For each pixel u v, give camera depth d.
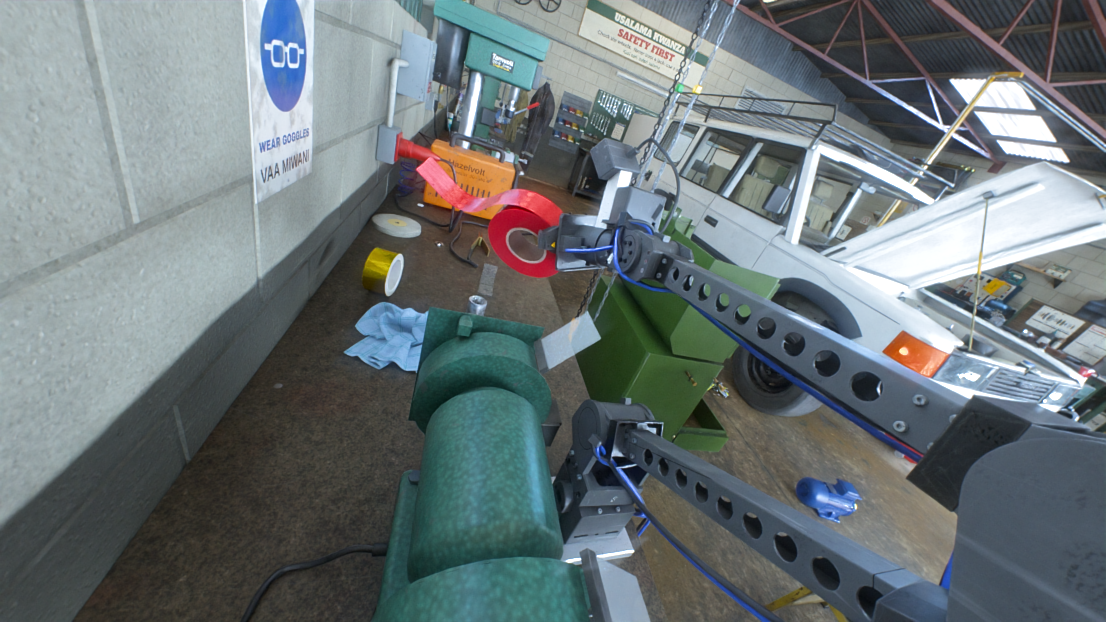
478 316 0.470
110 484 0.332
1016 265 6.681
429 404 0.456
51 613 0.294
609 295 2.160
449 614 0.224
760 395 2.722
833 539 0.243
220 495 0.430
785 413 2.532
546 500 0.336
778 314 0.287
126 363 0.326
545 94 6.994
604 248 0.509
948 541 2.235
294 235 0.636
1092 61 4.253
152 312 0.345
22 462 0.251
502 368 0.446
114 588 0.340
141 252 0.319
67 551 0.299
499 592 0.233
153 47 0.291
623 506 0.504
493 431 0.364
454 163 1.427
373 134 1.050
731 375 3.150
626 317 1.929
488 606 0.226
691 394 1.895
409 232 1.185
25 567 0.269
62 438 0.278
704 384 1.871
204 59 0.348
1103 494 0.129
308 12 0.524
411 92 1.248
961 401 0.193
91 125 0.255
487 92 2.815
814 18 6.336
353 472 0.504
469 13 1.564
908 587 0.199
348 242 1.006
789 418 2.859
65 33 0.227
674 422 1.995
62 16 0.224
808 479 2.073
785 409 2.516
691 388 1.869
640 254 0.454
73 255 0.263
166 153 0.325
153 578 0.354
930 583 0.206
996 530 0.151
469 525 0.287
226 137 0.403
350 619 0.377
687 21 6.916
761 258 2.962
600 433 0.453
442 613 0.225
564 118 7.322
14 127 0.211
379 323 0.749
